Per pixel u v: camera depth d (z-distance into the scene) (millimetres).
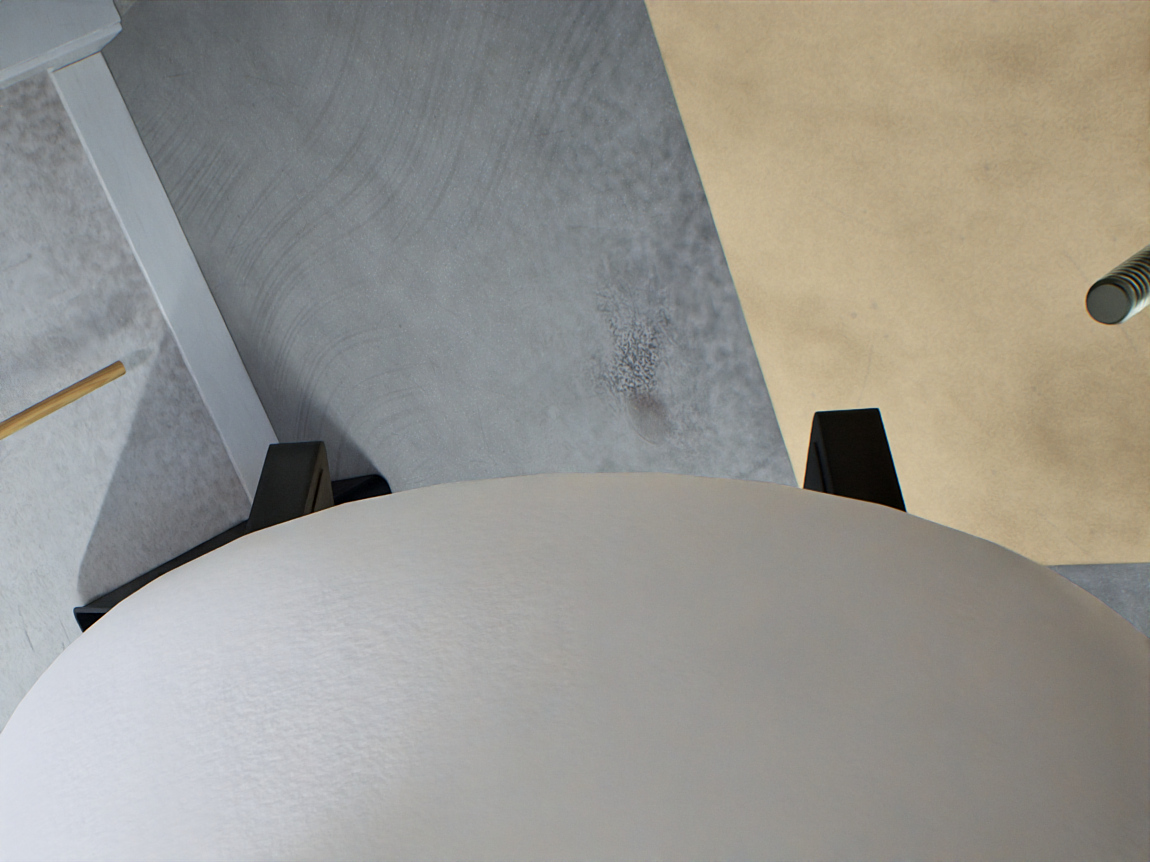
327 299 1988
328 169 1820
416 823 53
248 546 74
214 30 1856
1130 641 65
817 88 379
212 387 2269
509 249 1624
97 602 2150
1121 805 54
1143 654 65
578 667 57
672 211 1400
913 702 56
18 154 2088
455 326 1784
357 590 65
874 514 67
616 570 62
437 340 1831
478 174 1597
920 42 349
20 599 2178
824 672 56
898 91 361
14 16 1952
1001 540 410
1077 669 60
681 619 59
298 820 55
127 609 76
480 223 1640
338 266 1921
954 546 66
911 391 407
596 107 1406
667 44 410
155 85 2046
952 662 58
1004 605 62
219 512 2316
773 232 416
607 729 55
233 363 2281
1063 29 321
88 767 65
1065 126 332
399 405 1987
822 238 403
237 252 2116
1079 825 53
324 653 62
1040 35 326
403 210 1742
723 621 58
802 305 421
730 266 436
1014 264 361
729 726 54
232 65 1866
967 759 54
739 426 1485
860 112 373
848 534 64
